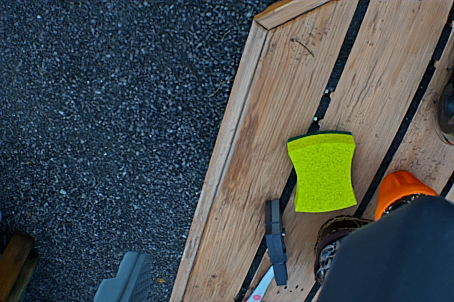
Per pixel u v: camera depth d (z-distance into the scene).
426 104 0.456
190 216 1.604
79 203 1.597
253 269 0.597
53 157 1.501
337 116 0.471
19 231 1.709
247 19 1.215
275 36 0.429
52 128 1.440
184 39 1.260
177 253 1.704
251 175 0.516
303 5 0.411
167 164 1.485
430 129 0.472
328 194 0.491
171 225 1.623
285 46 0.434
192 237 0.571
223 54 1.281
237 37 1.253
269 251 0.493
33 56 1.300
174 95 1.352
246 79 0.455
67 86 1.356
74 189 1.563
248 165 0.509
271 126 0.482
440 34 0.414
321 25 0.420
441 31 0.412
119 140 1.446
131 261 0.190
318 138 0.467
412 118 0.466
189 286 0.622
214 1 1.194
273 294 0.622
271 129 0.484
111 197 1.577
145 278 0.195
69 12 1.220
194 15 1.224
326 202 0.497
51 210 1.635
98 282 1.826
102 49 1.285
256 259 0.587
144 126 1.417
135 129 1.423
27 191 1.587
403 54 0.429
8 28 1.253
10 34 1.257
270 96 0.463
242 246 0.575
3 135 1.459
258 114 0.475
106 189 1.562
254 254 0.581
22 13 1.220
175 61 1.297
